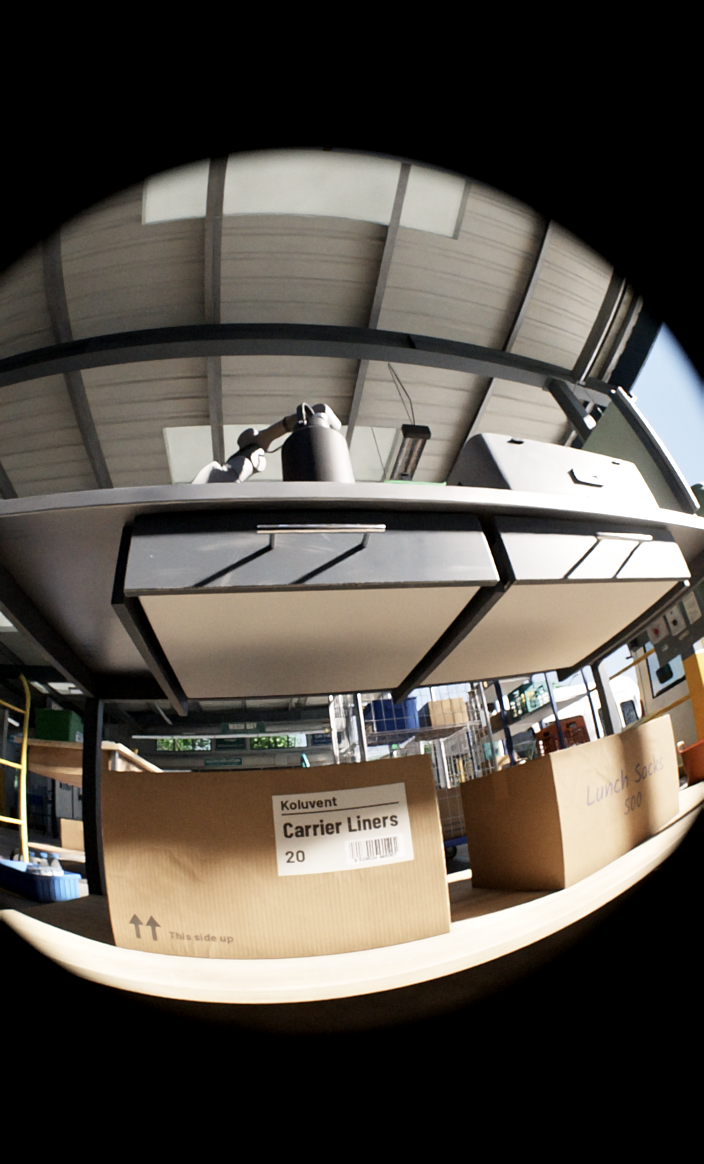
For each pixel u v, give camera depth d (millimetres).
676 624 2249
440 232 2708
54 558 685
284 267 2949
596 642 987
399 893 524
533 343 3631
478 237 2625
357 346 3259
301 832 568
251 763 12980
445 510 679
